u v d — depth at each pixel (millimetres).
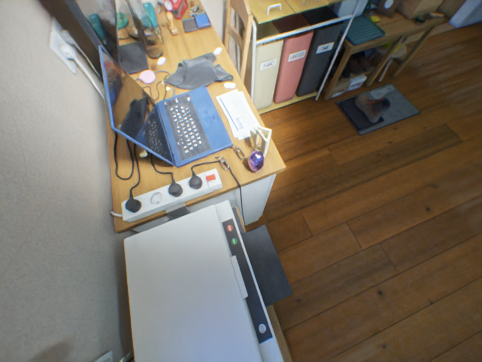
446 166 1382
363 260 1146
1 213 286
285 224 1247
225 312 407
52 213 369
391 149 1454
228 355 378
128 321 479
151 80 737
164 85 739
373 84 1739
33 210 335
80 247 408
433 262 1130
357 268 1129
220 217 512
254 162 519
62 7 665
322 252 1171
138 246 468
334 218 1253
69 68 582
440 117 1564
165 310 412
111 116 385
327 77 1588
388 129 1531
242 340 387
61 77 533
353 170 1391
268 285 524
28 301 283
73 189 442
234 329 395
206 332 394
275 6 926
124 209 500
